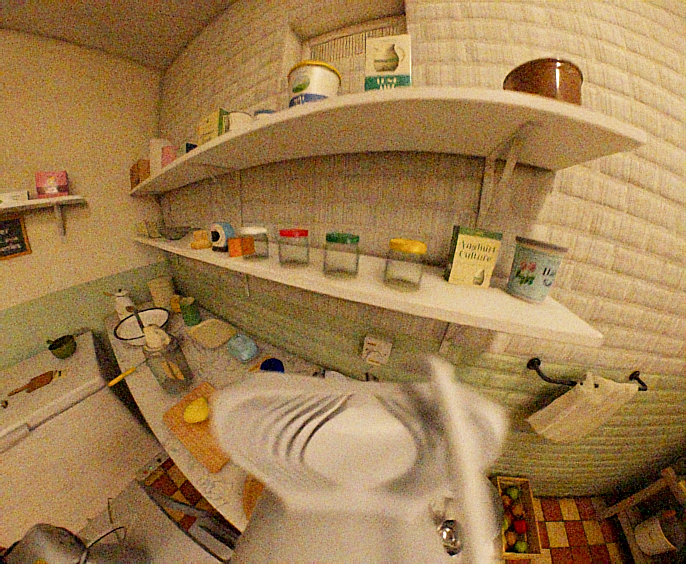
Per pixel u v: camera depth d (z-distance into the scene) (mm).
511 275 259
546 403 324
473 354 433
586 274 246
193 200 787
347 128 285
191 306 833
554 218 264
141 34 338
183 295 1177
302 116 244
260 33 387
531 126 142
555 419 259
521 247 233
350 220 485
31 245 339
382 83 243
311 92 274
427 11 210
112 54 353
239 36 417
